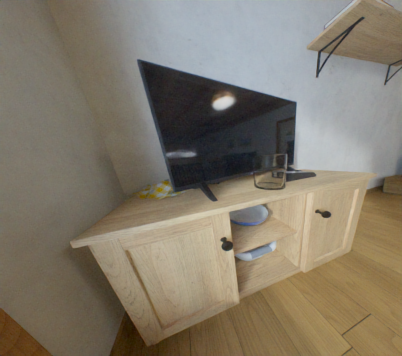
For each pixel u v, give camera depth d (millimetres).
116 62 433
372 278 437
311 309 370
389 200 990
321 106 753
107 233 195
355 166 1015
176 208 269
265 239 387
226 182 491
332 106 779
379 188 1204
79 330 241
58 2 363
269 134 455
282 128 490
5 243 174
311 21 602
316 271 482
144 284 260
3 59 221
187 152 302
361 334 311
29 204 210
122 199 518
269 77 610
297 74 651
